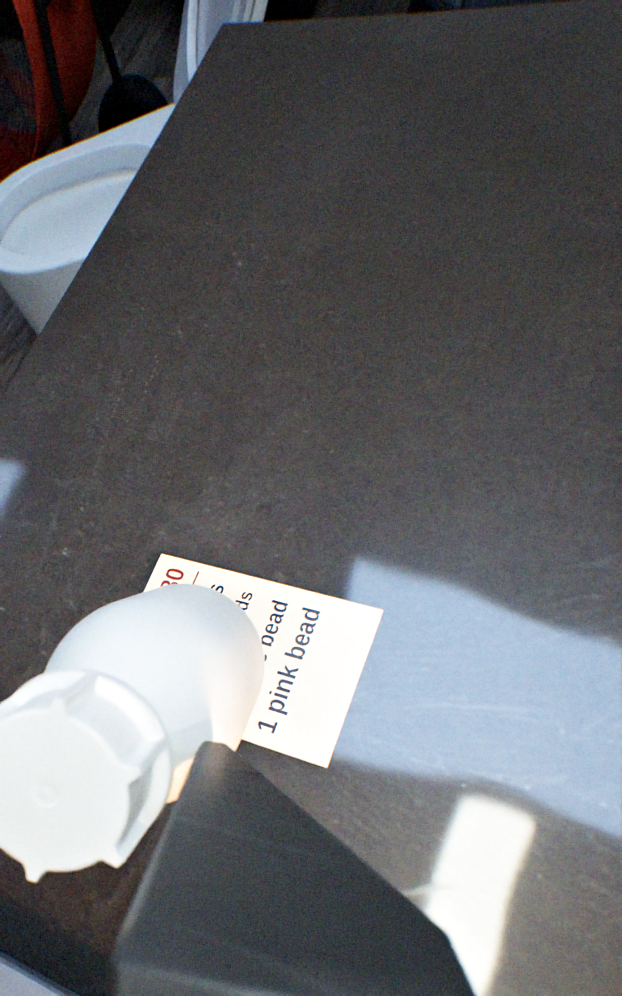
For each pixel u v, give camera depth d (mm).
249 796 83
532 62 379
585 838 243
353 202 377
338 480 318
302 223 381
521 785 254
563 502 288
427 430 316
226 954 50
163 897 57
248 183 402
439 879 250
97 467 354
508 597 280
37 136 1459
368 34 420
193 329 372
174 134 434
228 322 368
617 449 291
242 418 343
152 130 1208
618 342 308
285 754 279
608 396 300
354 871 65
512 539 288
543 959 233
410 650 282
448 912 245
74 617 326
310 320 355
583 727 256
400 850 256
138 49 1934
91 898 278
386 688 279
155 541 330
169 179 420
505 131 367
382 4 1741
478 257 343
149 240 406
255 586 307
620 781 247
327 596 297
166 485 340
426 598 288
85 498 349
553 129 360
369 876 64
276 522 318
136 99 1548
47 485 358
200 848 67
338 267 363
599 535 280
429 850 254
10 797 84
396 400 325
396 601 291
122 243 410
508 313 327
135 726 88
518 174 355
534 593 278
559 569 279
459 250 348
